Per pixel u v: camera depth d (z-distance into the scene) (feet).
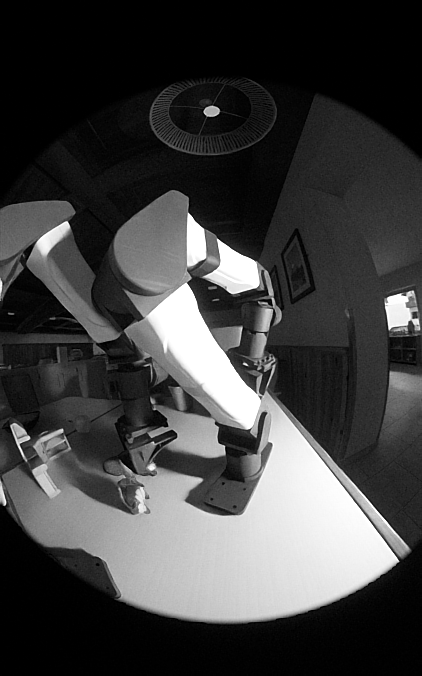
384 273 9.068
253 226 5.564
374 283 2.385
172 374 0.507
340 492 0.436
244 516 0.462
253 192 3.543
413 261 5.092
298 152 1.496
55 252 0.250
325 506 0.393
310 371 4.300
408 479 0.883
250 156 2.168
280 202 3.775
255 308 0.959
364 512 0.240
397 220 2.637
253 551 0.252
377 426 2.499
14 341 6.733
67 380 4.531
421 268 4.615
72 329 17.617
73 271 0.367
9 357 3.388
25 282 3.655
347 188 1.831
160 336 0.369
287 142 1.287
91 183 1.565
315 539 0.231
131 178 2.210
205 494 0.603
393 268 7.562
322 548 0.170
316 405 3.957
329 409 3.253
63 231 0.242
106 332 0.586
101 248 5.675
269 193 3.543
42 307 6.686
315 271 3.299
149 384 0.952
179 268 0.348
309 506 0.432
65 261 0.314
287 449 0.960
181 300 0.401
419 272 5.000
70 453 0.719
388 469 1.575
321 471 0.646
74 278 0.380
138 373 0.764
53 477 0.359
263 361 1.060
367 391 2.470
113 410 1.924
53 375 3.742
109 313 0.372
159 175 2.800
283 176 2.666
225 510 0.496
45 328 12.384
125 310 0.382
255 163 2.261
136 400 0.756
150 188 3.290
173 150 1.667
